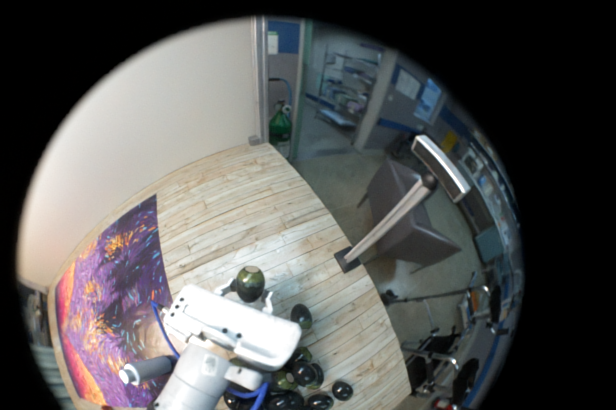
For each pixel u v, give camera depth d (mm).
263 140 584
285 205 485
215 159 565
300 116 1215
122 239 460
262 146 588
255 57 195
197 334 206
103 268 425
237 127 501
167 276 419
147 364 256
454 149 1169
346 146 1975
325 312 391
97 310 374
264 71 261
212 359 168
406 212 186
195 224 468
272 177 523
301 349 331
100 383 276
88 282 406
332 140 2012
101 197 409
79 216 372
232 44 125
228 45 125
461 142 861
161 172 524
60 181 167
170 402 119
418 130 1395
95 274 417
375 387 318
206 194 504
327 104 2175
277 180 519
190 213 481
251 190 505
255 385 146
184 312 228
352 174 1752
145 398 295
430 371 332
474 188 1171
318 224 466
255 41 120
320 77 1601
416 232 713
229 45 126
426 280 1330
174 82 204
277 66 579
